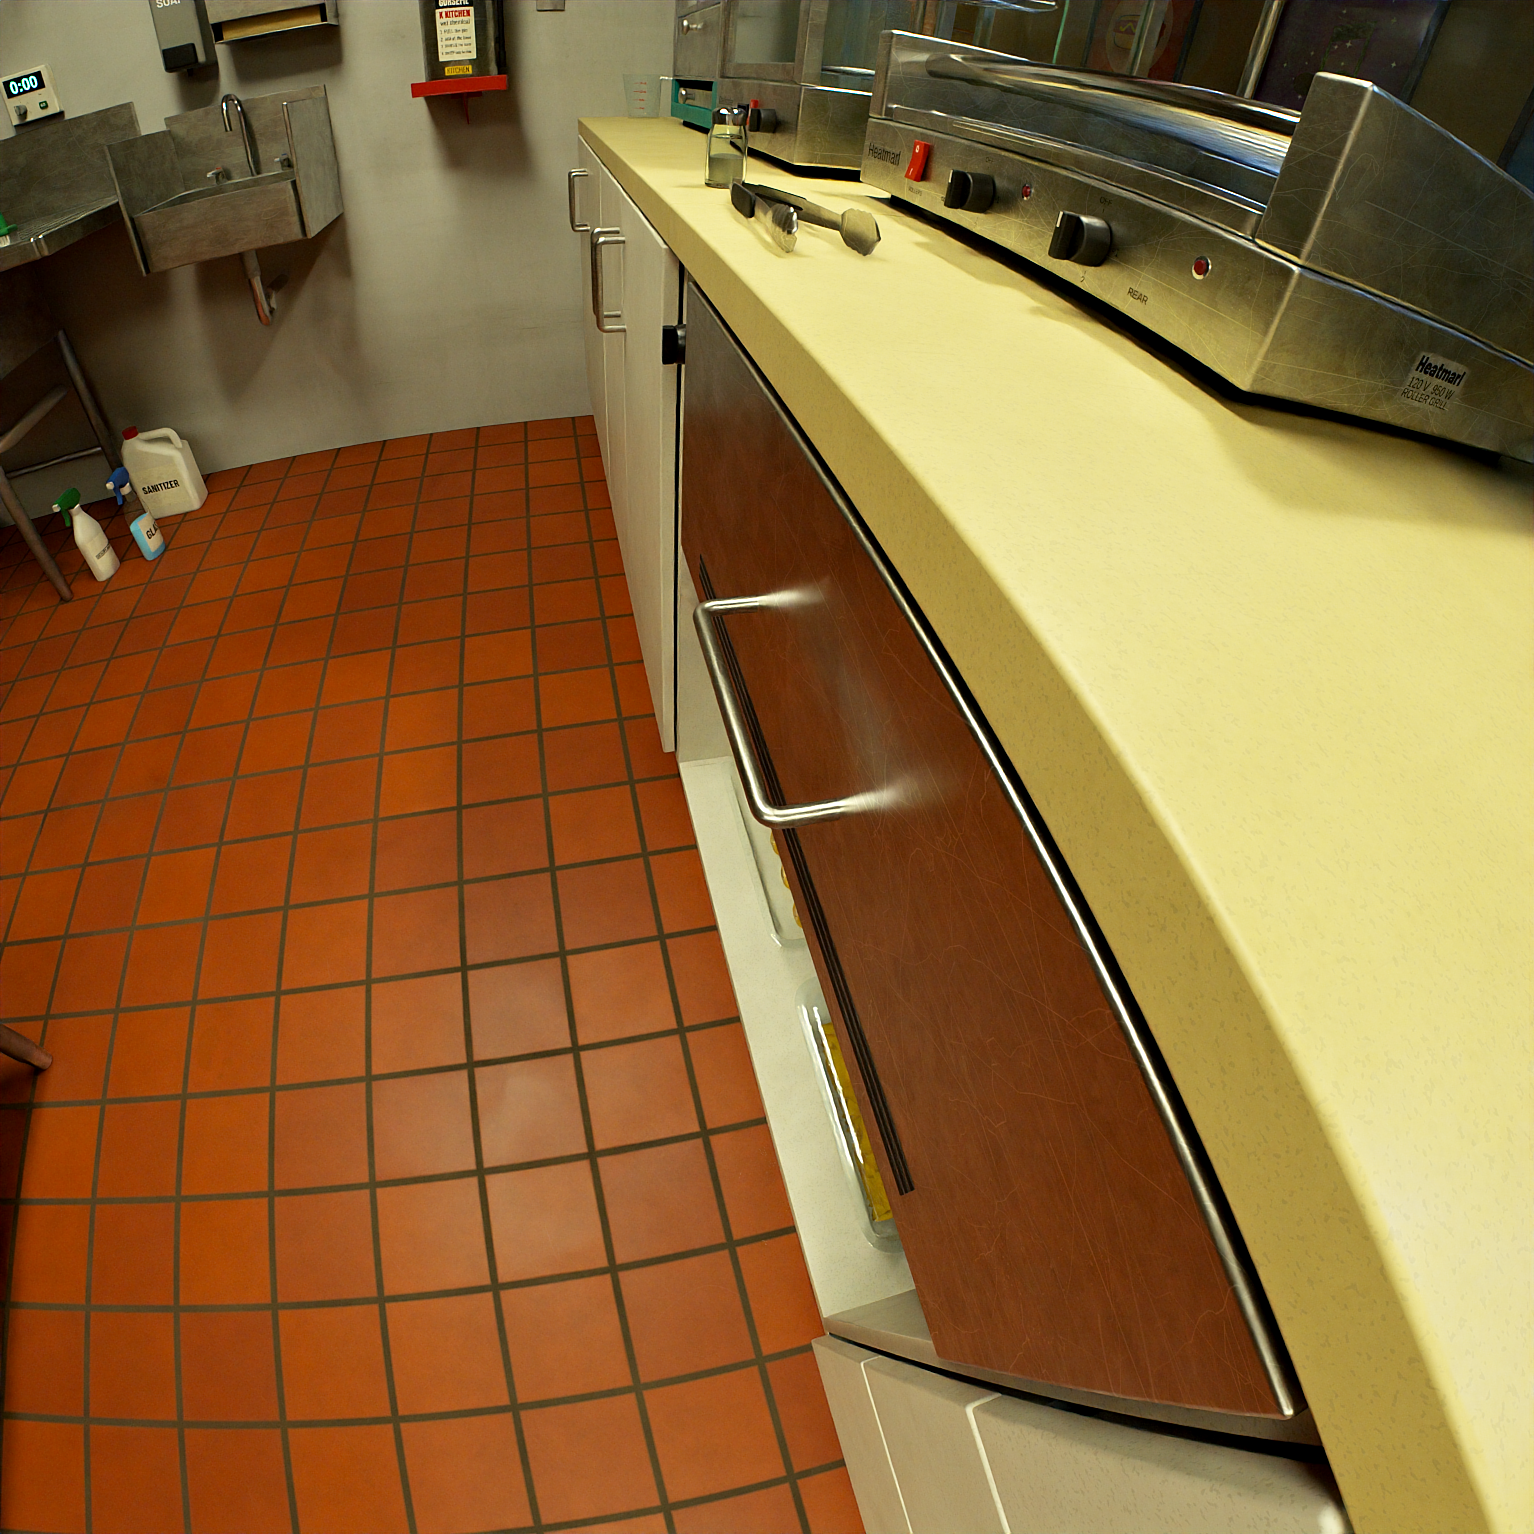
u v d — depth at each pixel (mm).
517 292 1801
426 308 1759
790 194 483
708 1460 662
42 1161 742
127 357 1535
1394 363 294
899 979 303
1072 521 214
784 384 330
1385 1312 85
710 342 457
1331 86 191
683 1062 980
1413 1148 97
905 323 330
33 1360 576
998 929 216
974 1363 260
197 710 1298
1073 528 211
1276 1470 112
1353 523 255
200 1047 898
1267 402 346
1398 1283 84
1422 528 271
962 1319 270
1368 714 172
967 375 289
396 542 1683
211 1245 734
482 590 1578
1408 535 261
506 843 1176
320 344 1735
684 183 614
